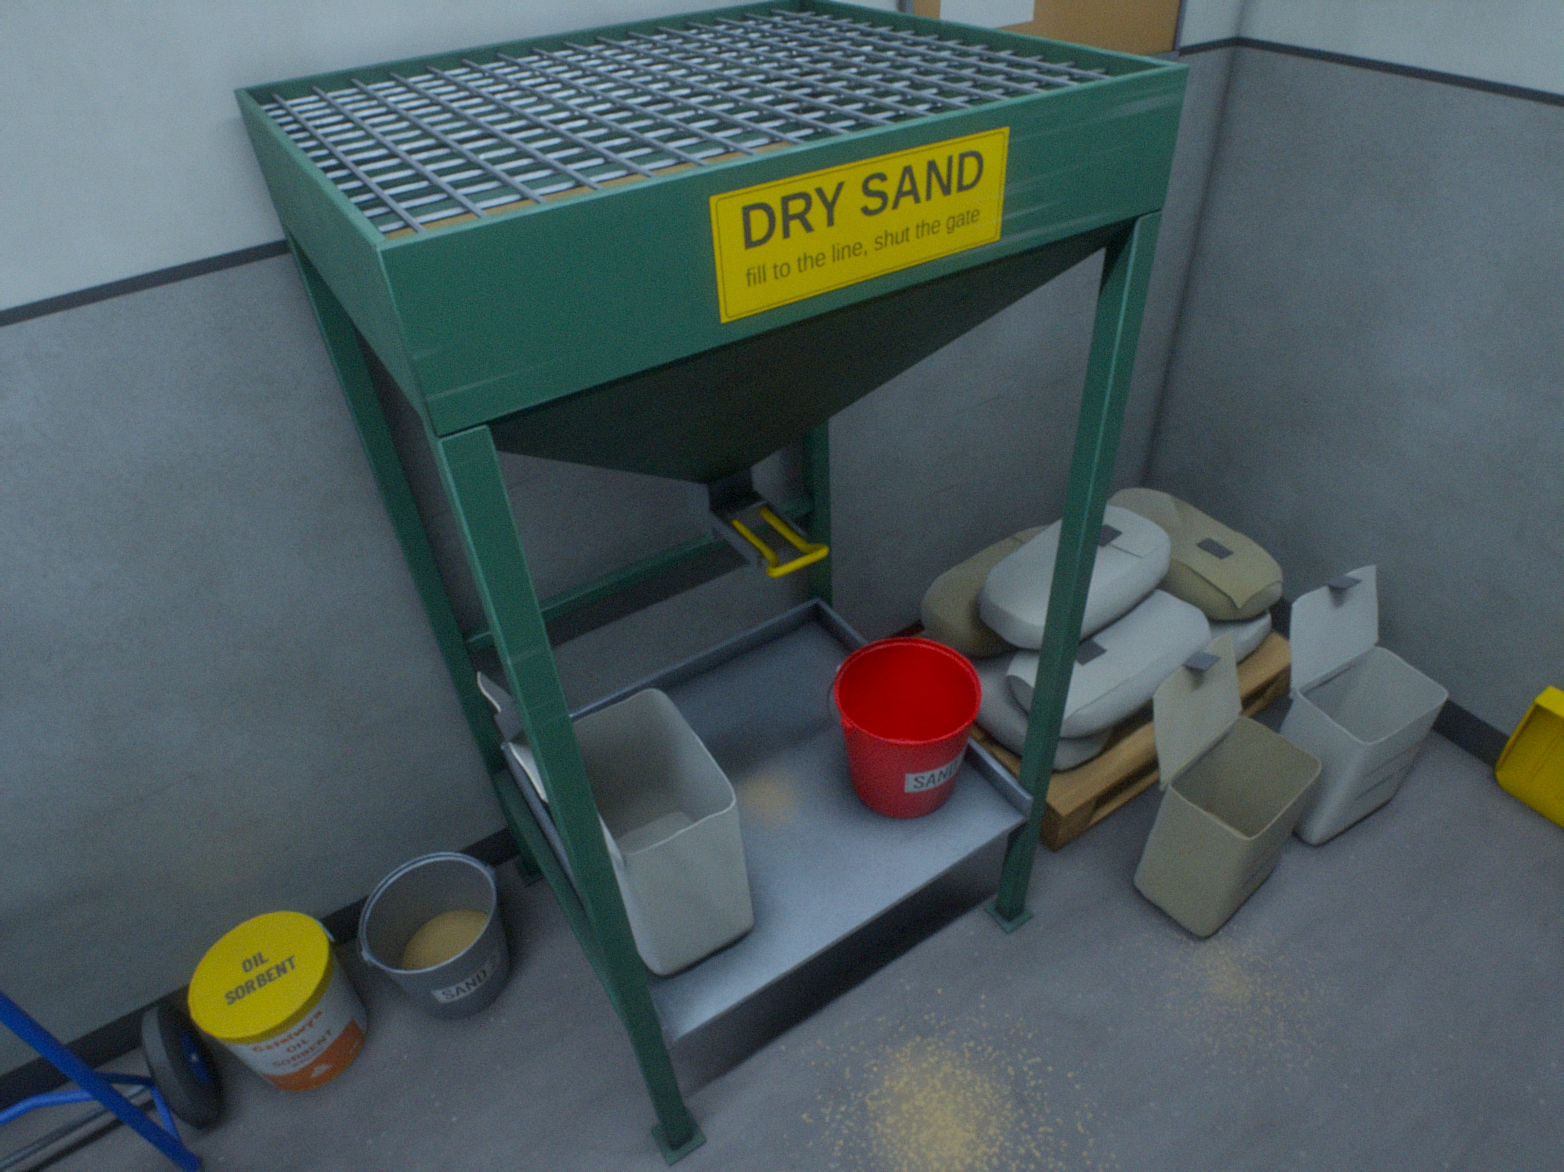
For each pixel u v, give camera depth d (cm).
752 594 199.5
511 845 198.4
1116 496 234.4
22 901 143.2
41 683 128.4
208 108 106.1
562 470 158.2
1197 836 166.1
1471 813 197.5
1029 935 181.7
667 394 82.2
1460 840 192.5
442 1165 153.9
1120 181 93.1
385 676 159.7
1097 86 84.9
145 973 163.3
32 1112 161.6
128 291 110.9
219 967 156.3
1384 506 205.8
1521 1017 163.4
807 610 199.4
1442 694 182.0
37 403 111.5
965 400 204.8
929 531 221.7
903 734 175.0
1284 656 218.7
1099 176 91.1
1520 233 163.6
